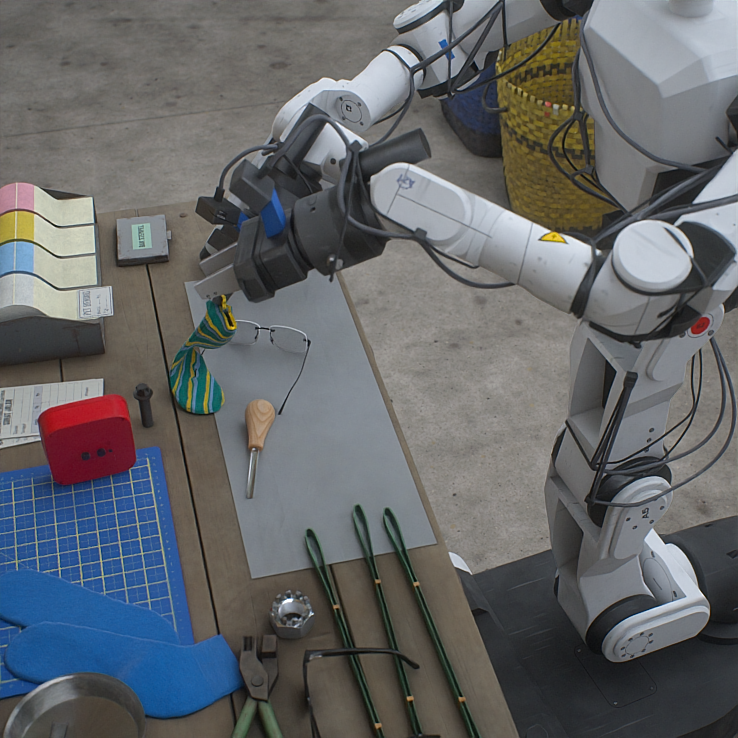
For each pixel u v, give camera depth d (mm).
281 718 1430
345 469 1718
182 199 3723
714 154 1482
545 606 2399
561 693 2255
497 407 3056
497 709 1438
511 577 2451
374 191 1327
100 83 4236
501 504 2822
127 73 4287
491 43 1806
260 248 1386
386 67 1792
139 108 4114
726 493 2845
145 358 1891
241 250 1396
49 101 4149
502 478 2881
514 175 3422
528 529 2767
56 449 1637
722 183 1326
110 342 1919
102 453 1661
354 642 1508
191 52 4396
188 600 1555
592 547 2016
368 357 1892
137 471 1713
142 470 1715
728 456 2931
